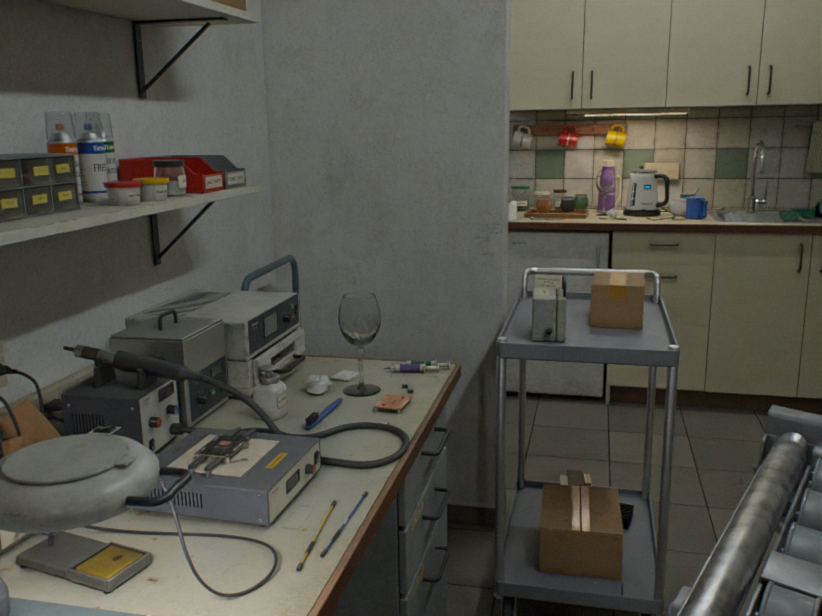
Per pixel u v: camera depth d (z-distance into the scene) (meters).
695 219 3.769
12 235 1.159
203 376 1.424
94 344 1.754
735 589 1.000
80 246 1.694
